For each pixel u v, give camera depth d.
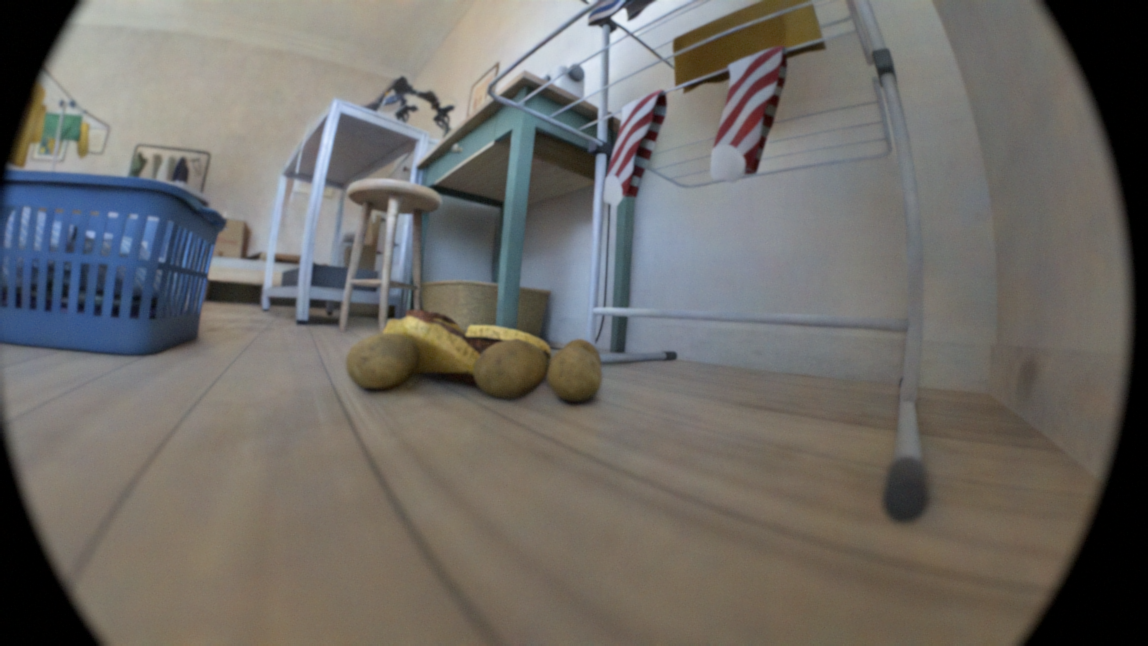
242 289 3.195
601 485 0.215
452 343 0.436
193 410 0.218
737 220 0.955
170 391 0.243
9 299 0.168
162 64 2.216
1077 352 0.147
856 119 0.685
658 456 0.269
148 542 0.076
